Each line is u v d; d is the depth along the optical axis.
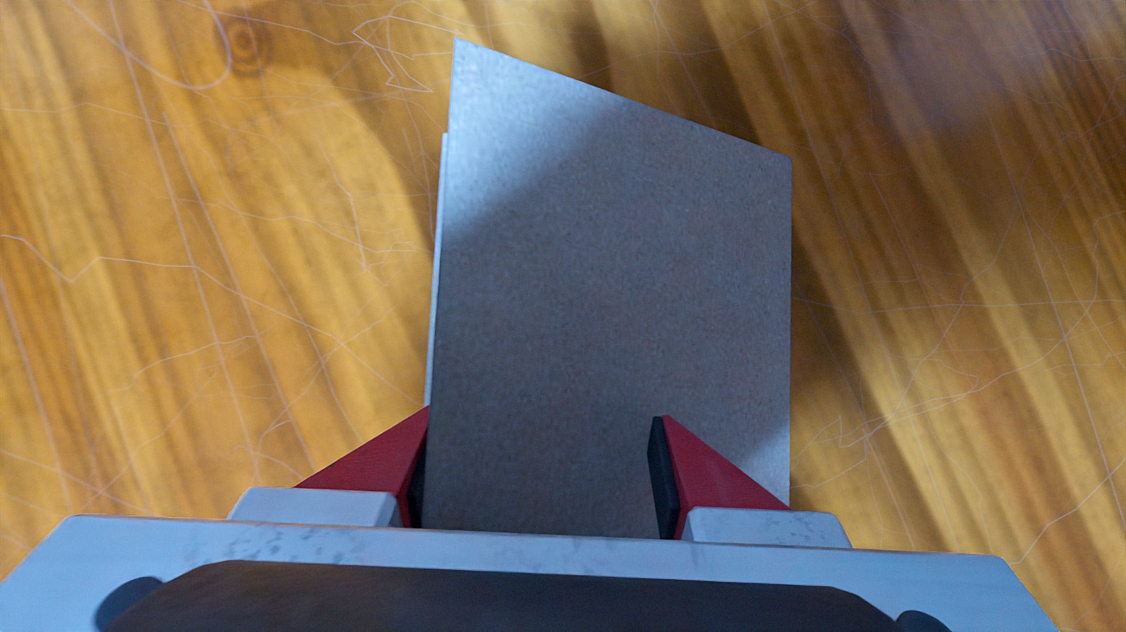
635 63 0.155
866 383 0.151
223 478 0.138
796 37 0.159
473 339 0.103
